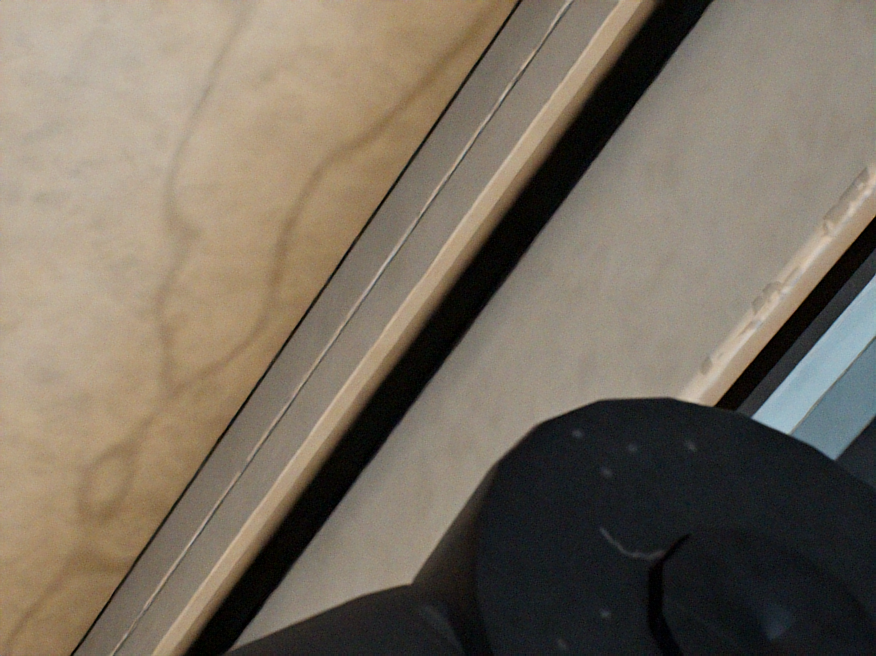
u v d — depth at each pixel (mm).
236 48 356
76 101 356
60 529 427
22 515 422
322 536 402
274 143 372
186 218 379
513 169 358
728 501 69
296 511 420
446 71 370
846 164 305
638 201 343
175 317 395
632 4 340
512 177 359
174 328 397
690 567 66
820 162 310
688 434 70
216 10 350
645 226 340
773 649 65
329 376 389
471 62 370
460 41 366
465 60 369
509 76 360
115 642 438
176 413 412
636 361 335
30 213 370
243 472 409
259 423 407
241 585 432
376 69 366
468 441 369
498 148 359
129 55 352
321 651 61
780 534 69
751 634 65
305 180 379
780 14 324
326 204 384
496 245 383
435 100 374
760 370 319
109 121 361
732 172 326
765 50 325
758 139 322
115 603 441
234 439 414
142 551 437
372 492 391
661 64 361
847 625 67
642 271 339
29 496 418
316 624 63
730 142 327
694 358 324
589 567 65
